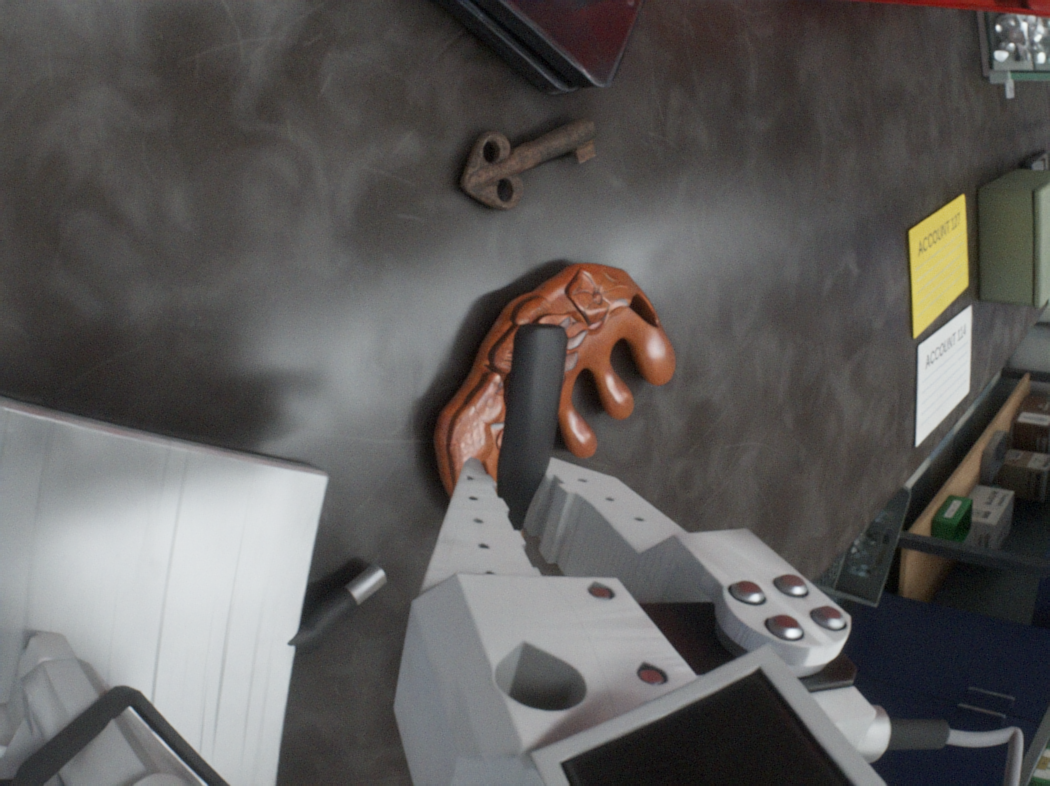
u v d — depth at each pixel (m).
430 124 0.239
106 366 0.172
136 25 0.165
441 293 0.249
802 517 0.449
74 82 0.156
